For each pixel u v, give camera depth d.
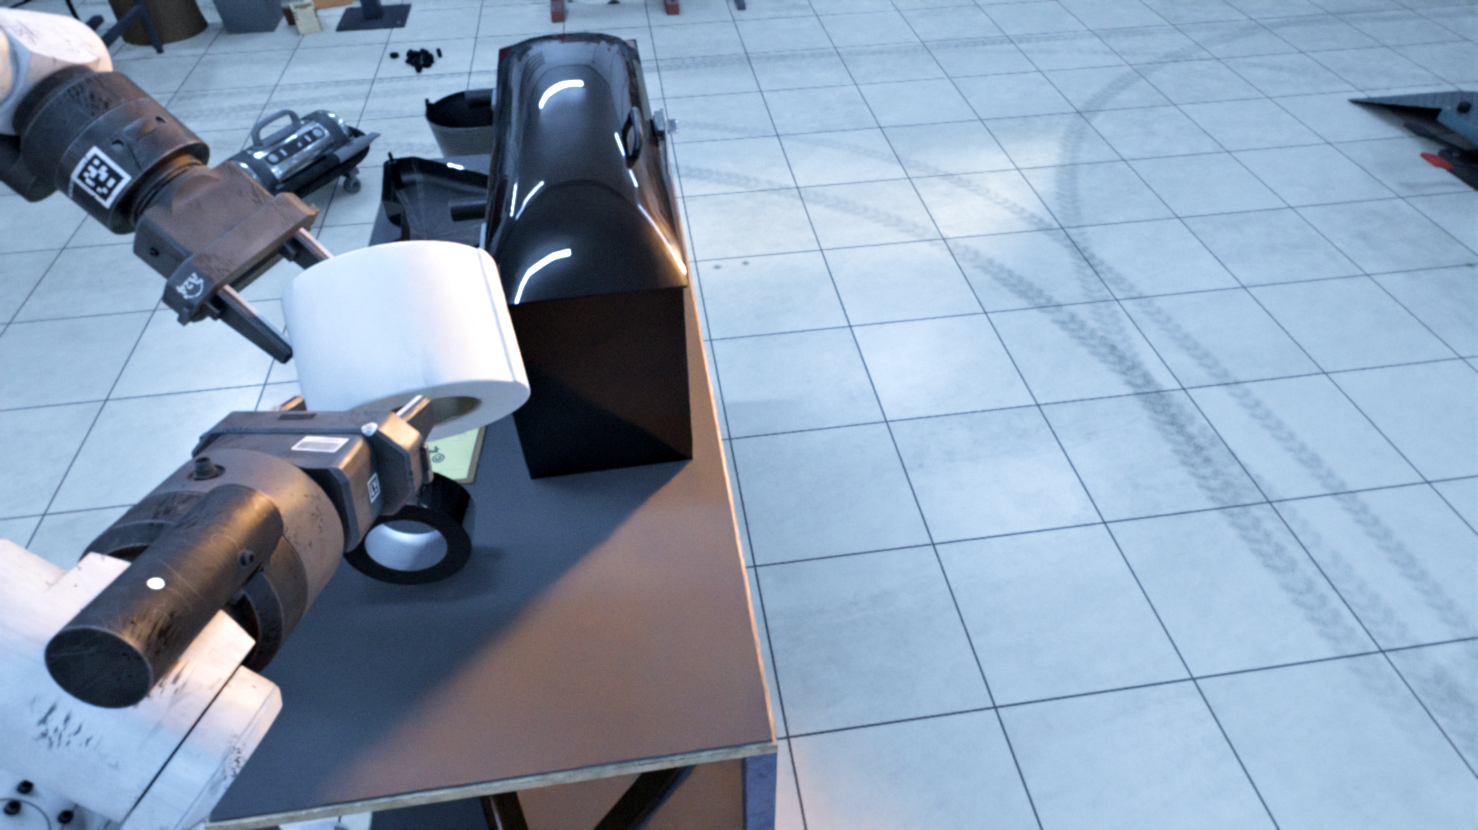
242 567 0.355
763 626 1.918
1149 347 2.580
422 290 0.619
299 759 0.810
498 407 0.707
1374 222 3.050
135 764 0.322
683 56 4.125
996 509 2.147
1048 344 2.594
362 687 0.861
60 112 0.585
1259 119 3.612
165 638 0.309
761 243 2.991
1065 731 1.740
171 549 0.334
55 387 2.498
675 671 0.870
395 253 0.618
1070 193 3.207
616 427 1.012
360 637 0.901
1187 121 3.605
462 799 1.178
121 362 2.574
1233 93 3.788
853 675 1.831
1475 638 1.882
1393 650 1.864
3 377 2.531
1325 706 1.773
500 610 0.923
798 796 1.655
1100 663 1.846
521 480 1.053
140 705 0.326
